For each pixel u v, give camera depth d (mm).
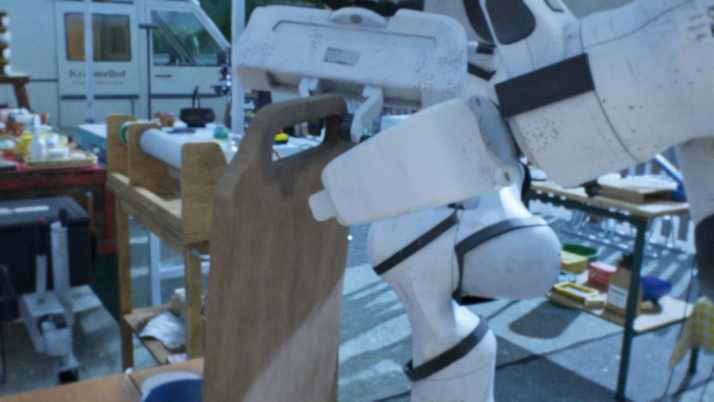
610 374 2975
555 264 869
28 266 2368
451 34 586
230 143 2779
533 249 859
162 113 4418
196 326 1992
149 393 747
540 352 3187
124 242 2605
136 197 2273
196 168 1880
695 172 401
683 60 333
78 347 3056
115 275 3047
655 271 4495
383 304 3742
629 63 351
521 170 1035
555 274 874
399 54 587
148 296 3727
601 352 3202
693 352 2991
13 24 6636
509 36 388
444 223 886
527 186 1050
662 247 5082
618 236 5381
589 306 2912
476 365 913
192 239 1905
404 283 915
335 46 597
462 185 375
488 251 869
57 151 2804
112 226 2929
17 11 6647
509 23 389
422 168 368
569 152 379
